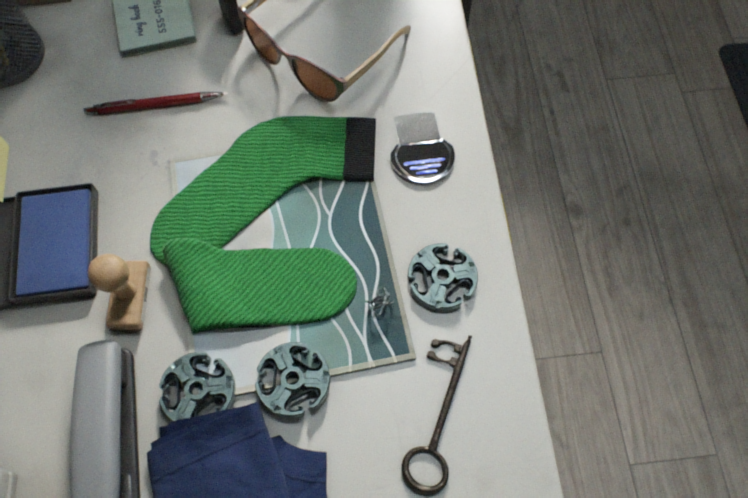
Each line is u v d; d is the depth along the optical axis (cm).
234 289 62.5
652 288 160.4
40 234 64.8
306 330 62.2
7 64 73.3
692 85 183.2
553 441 146.7
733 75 183.9
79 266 63.5
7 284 64.0
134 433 58.2
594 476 143.9
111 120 71.5
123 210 67.4
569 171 172.7
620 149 175.3
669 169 173.0
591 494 142.5
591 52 187.4
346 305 62.8
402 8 77.5
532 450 58.5
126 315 61.4
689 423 148.2
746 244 164.9
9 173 69.0
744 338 155.7
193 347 61.5
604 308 158.5
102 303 63.6
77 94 72.8
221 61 74.5
